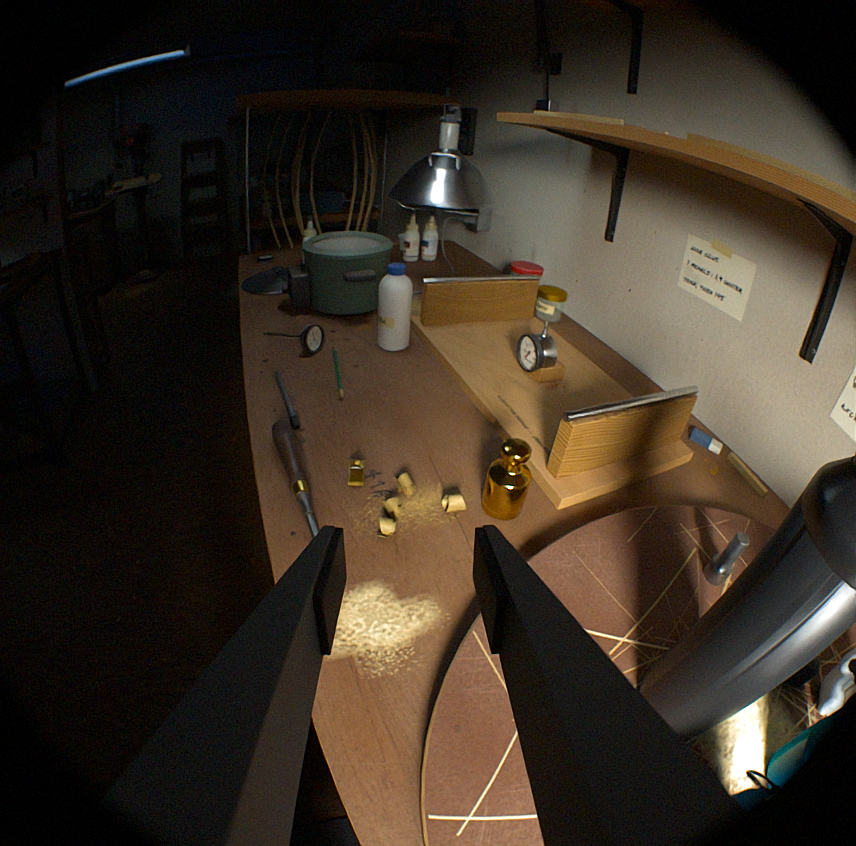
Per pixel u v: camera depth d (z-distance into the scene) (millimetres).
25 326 1705
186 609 1234
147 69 2569
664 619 367
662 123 593
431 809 228
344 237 919
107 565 1295
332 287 832
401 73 1550
